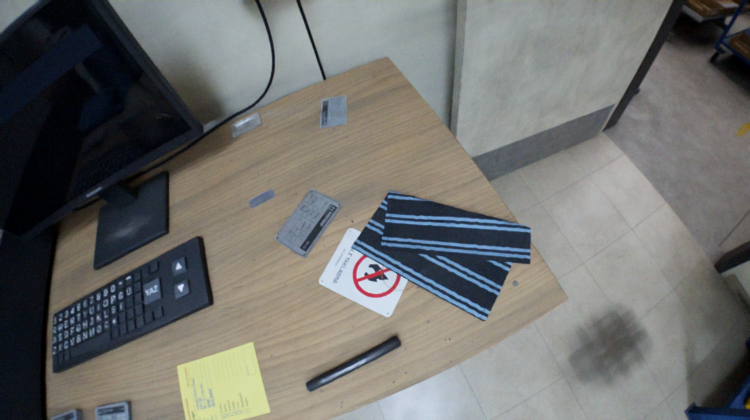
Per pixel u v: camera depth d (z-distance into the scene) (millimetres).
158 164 628
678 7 789
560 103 1036
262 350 403
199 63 584
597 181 1285
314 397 363
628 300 1004
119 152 442
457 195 484
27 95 287
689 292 952
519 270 409
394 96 619
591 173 1311
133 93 382
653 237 1103
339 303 425
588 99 1078
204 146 637
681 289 968
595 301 1033
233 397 371
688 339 866
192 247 489
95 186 467
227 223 522
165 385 387
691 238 1058
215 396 373
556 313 1043
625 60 937
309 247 474
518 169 1382
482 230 440
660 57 1676
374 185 516
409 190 501
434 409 949
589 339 967
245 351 404
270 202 530
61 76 302
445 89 963
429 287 416
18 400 318
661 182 1221
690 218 1103
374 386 362
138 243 515
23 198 392
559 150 1363
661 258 1051
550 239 1192
